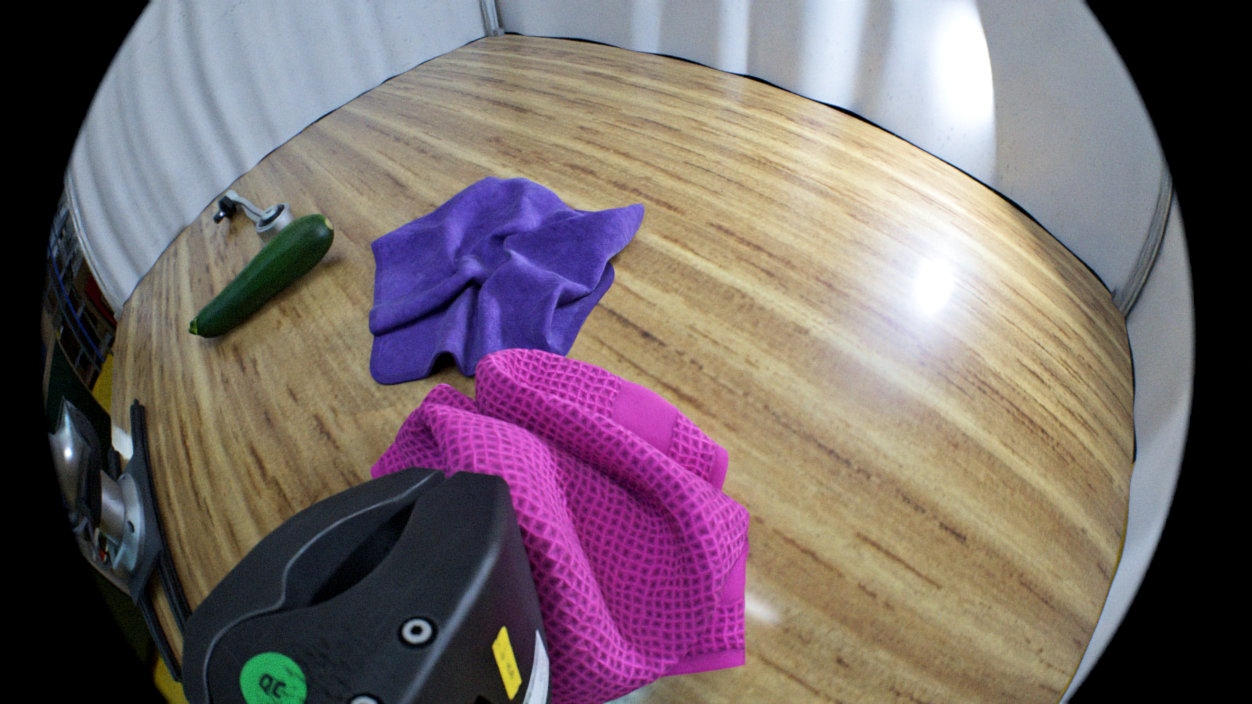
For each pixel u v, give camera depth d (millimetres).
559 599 149
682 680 169
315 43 530
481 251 340
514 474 162
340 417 265
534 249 325
